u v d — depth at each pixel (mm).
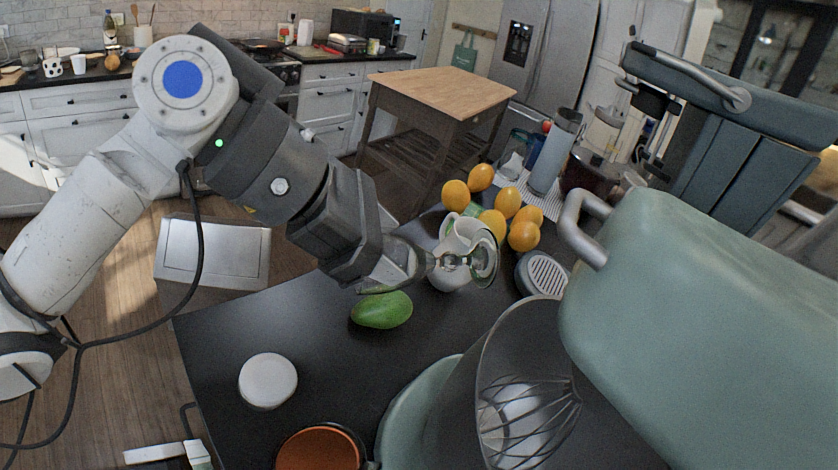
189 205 1762
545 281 238
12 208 1367
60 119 1302
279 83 239
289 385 197
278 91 234
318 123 1923
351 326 299
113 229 184
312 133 207
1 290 149
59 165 1387
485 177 497
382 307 278
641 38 604
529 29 1552
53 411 552
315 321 313
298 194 191
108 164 206
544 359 100
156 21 1870
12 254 160
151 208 1713
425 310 298
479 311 266
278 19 2181
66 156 1387
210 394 223
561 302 74
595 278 52
